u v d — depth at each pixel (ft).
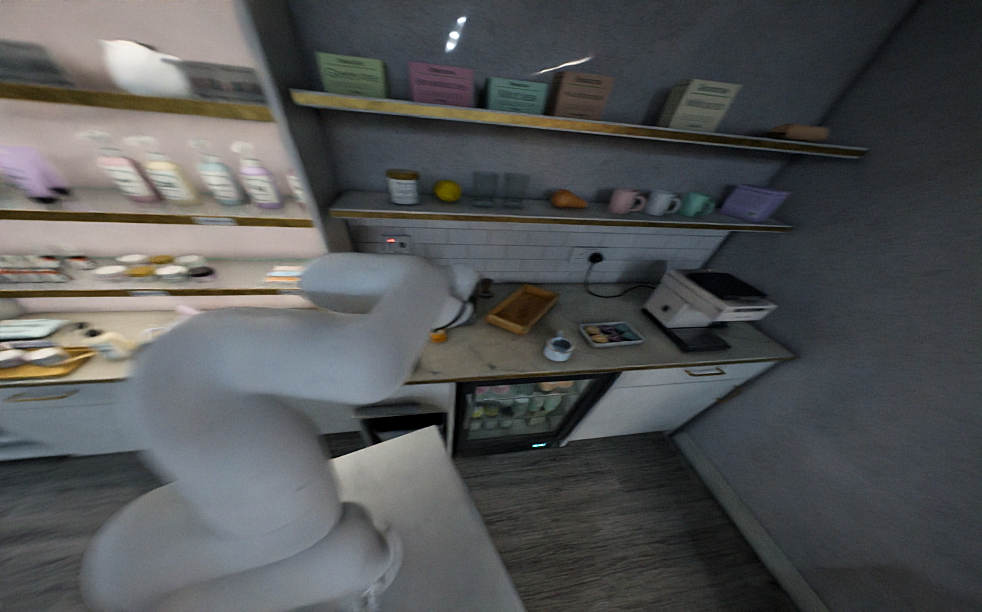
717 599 3.541
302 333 0.656
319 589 0.917
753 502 4.039
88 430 3.584
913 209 2.606
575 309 3.854
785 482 3.656
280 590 0.885
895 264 2.720
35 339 3.212
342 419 4.297
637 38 2.461
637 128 2.343
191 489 0.619
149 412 0.593
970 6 2.297
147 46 1.817
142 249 3.169
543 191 3.355
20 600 3.064
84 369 2.944
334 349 0.625
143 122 2.391
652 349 3.295
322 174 2.565
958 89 2.363
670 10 2.360
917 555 2.661
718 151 3.290
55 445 3.735
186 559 0.705
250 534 0.721
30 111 2.252
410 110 2.048
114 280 2.775
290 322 0.686
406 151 2.854
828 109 3.114
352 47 2.265
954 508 2.460
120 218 2.240
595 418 4.217
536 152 3.028
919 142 2.560
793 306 3.502
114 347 2.962
